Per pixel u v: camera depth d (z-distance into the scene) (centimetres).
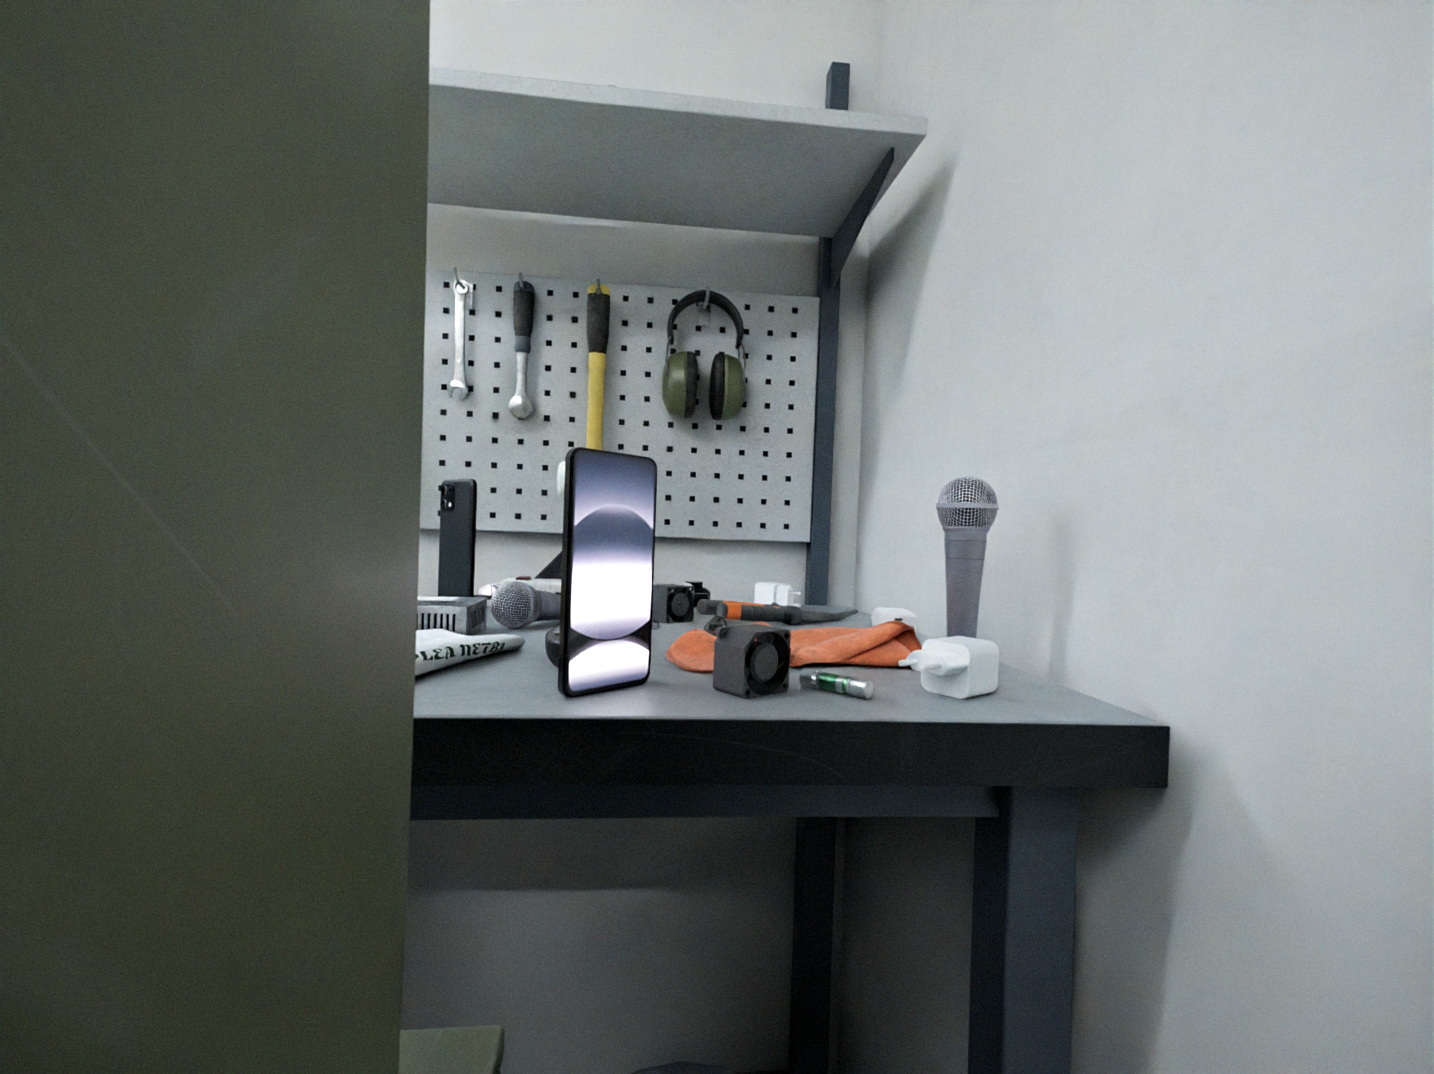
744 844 112.5
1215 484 43.1
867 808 47.7
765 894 113.0
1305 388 37.6
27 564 8.5
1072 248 58.4
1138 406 49.9
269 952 14.5
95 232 9.4
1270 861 38.8
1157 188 49.1
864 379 112.2
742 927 112.8
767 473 108.4
